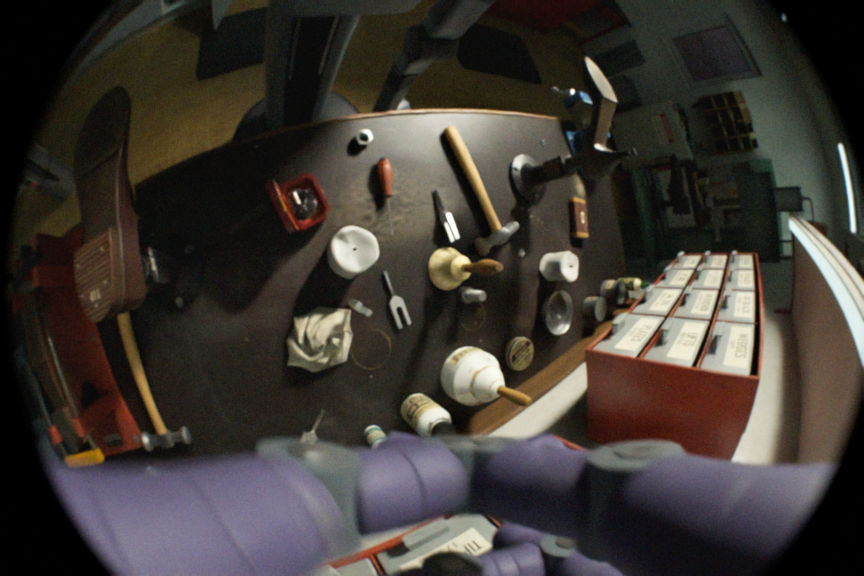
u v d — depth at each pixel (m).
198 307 0.358
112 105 0.097
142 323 0.297
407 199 0.533
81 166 0.085
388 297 0.522
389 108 0.810
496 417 0.586
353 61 1.264
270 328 0.422
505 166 0.646
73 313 0.184
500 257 0.641
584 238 0.800
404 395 0.540
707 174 1.871
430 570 0.054
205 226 0.360
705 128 1.702
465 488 0.056
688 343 0.303
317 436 0.457
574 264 0.670
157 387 0.306
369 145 0.492
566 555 0.055
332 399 0.473
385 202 0.513
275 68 0.529
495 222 0.600
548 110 2.018
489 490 0.054
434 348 0.568
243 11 0.846
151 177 0.291
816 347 0.138
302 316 0.444
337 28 0.474
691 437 0.250
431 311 0.563
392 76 0.675
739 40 0.703
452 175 0.578
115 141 0.112
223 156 0.363
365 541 0.332
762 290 0.555
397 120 0.515
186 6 0.537
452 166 0.577
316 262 0.459
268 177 0.409
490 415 0.599
